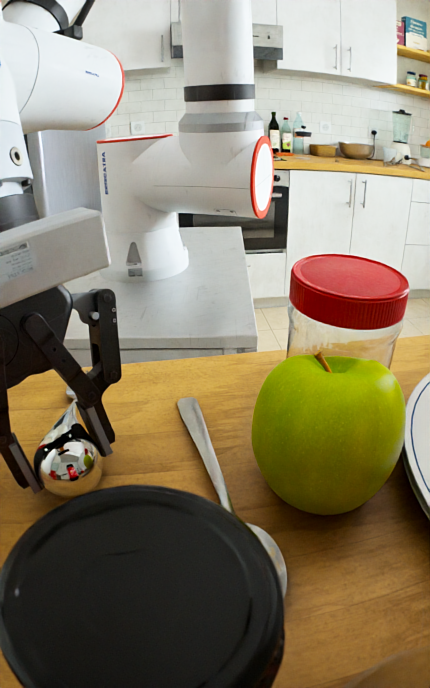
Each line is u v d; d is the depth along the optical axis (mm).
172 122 2294
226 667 57
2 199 174
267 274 2303
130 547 82
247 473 265
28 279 145
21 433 294
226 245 737
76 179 1339
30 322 206
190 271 625
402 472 257
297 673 146
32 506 234
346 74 1966
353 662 147
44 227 143
